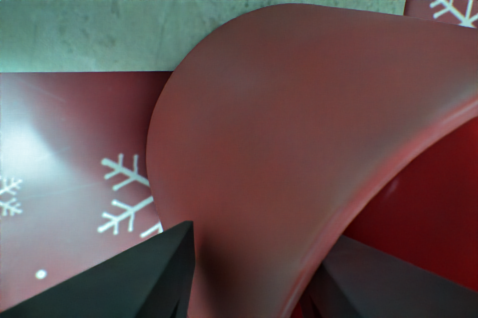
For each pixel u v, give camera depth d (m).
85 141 0.199
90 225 0.208
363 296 0.099
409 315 0.092
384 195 0.230
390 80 0.127
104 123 0.199
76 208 0.205
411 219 0.222
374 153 0.114
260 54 0.165
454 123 0.114
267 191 0.129
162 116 0.189
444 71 0.123
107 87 0.196
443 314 0.091
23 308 0.097
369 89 0.128
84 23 0.184
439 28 0.147
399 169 0.113
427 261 0.214
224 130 0.153
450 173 0.213
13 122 0.189
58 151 0.196
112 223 0.211
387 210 0.228
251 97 0.153
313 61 0.148
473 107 0.114
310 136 0.128
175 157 0.171
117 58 0.191
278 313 0.116
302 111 0.135
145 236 0.217
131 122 0.202
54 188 0.200
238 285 0.127
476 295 0.097
